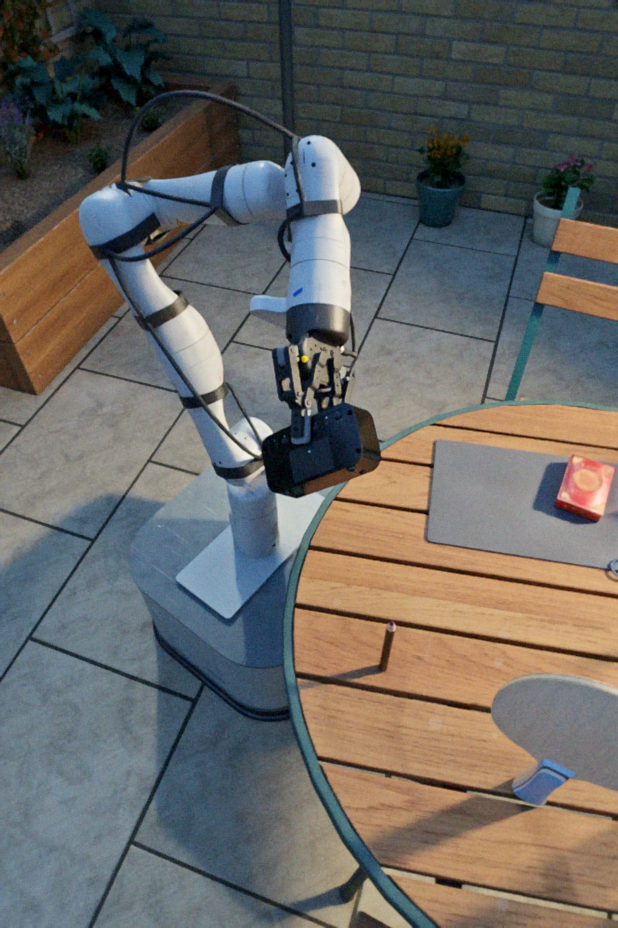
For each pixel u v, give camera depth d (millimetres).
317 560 781
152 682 1423
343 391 752
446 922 533
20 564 1632
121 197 827
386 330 2263
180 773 1292
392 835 580
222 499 1390
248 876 1168
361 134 2787
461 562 776
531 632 713
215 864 1182
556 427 926
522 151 2608
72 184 2236
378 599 744
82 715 1372
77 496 1780
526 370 2112
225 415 1988
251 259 2591
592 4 2159
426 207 2675
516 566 771
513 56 2363
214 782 1280
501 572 765
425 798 600
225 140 2836
